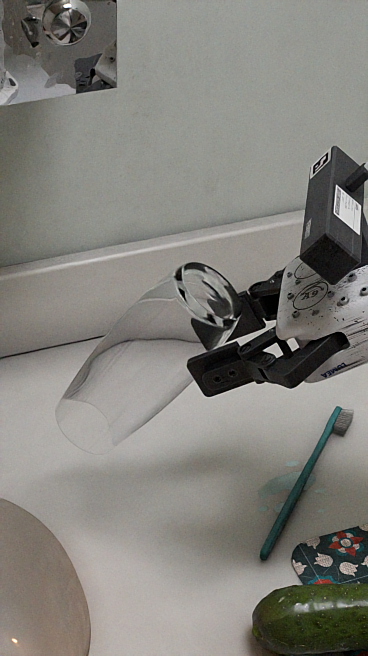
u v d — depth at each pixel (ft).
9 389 3.926
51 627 3.610
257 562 3.431
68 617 3.500
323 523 3.544
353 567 3.419
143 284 4.059
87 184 3.859
